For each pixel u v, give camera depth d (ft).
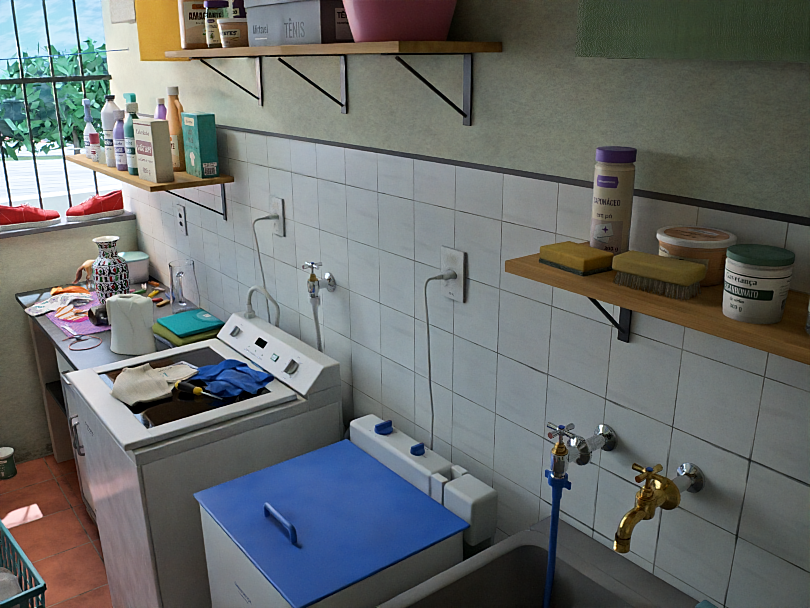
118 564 7.402
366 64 6.031
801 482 3.752
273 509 5.269
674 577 4.548
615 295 3.595
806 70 3.341
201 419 6.305
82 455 8.917
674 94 3.906
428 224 5.807
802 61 3.022
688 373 4.187
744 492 4.042
